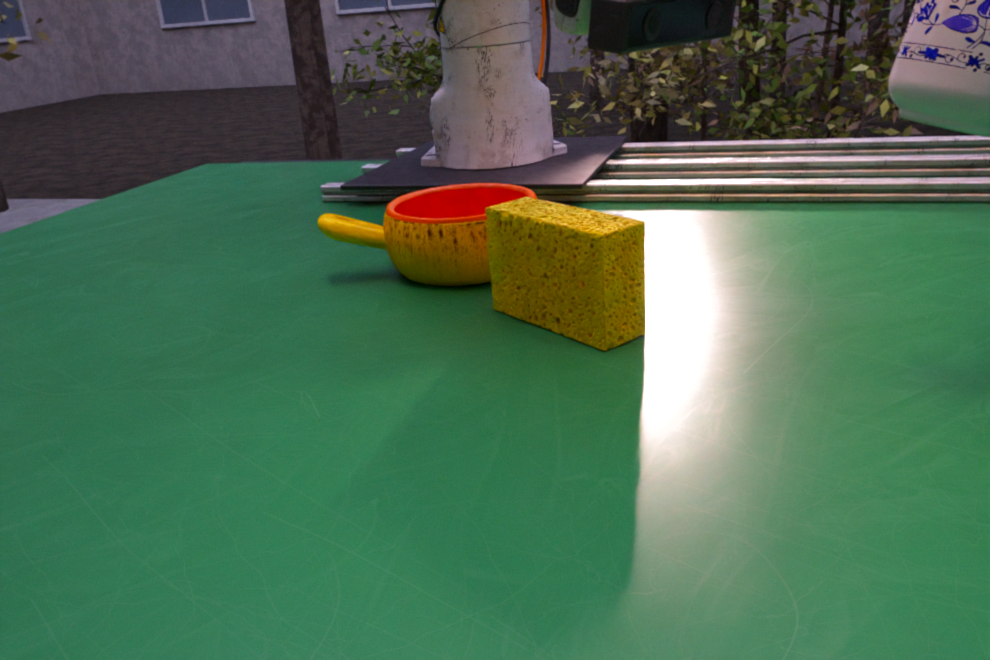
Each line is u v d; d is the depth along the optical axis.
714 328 0.568
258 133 7.949
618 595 0.329
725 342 0.545
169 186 1.205
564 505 0.388
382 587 0.344
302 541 0.378
